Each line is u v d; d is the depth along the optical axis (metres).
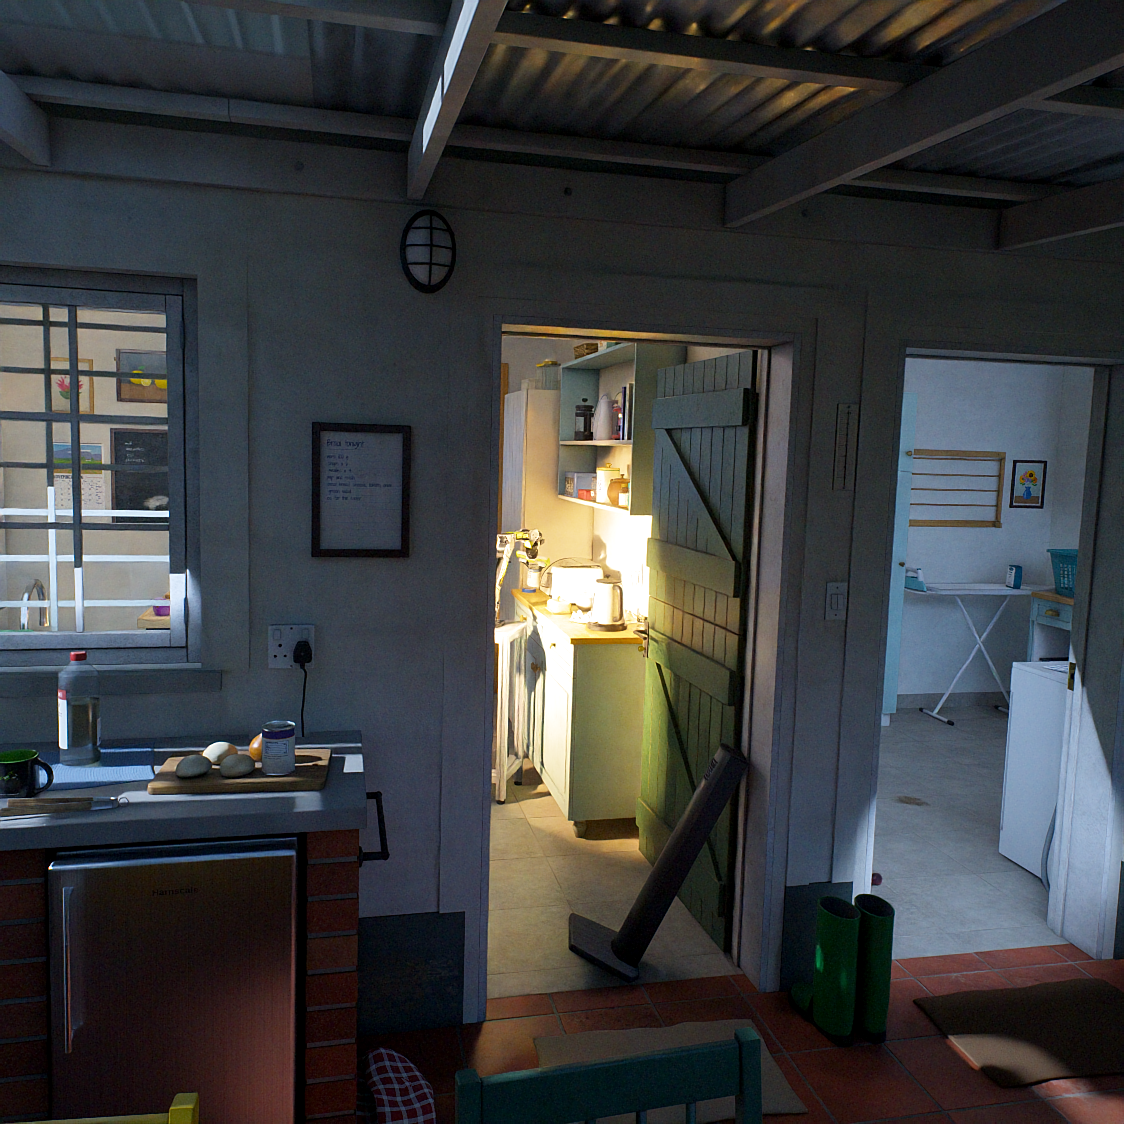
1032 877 4.006
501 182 2.588
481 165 2.572
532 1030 2.843
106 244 2.416
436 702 2.742
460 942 2.828
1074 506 6.558
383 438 2.622
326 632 2.652
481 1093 1.220
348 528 2.628
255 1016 2.079
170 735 2.590
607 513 5.287
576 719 4.162
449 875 2.794
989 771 5.360
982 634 6.748
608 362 4.986
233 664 2.594
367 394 2.607
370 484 2.628
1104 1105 2.603
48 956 2.054
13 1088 2.045
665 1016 2.933
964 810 4.747
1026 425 6.644
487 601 2.743
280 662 2.595
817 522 2.932
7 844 1.961
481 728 2.780
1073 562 5.775
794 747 2.998
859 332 2.908
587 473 5.164
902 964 3.282
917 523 6.516
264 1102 2.104
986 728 6.226
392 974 2.792
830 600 2.974
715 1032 2.844
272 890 2.057
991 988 3.154
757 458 3.106
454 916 2.815
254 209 2.494
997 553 6.704
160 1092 2.051
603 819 4.479
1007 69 1.582
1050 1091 2.651
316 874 2.140
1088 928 3.390
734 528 3.213
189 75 2.126
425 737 2.746
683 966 3.220
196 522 2.602
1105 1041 2.876
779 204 2.413
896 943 3.422
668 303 2.754
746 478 3.131
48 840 1.977
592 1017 2.916
